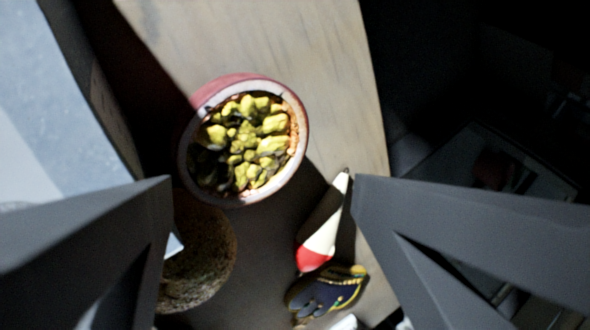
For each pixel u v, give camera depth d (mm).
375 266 323
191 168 118
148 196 53
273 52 147
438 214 52
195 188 122
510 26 1602
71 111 60
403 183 63
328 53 163
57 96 57
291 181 197
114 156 72
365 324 413
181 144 110
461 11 1361
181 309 154
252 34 137
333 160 207
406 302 60
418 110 1557
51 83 55
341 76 175
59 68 54
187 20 119
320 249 205
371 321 420
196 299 151
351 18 159
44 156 61
